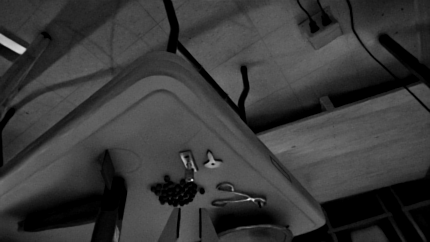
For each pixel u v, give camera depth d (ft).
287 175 1.556
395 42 3.386
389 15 3.360
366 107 4.022
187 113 1.049
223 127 1.125
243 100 2.956
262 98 4.250
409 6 3.291
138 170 1.310
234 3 3.109
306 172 5.274
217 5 3.112
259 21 3.296
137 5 3.040
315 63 3.825
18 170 1.238
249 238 1.835
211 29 3.327
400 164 5.338
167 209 1.640
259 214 1.798
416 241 7.009
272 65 3.797
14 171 1.246
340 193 6.077
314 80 4.057
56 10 3.009
